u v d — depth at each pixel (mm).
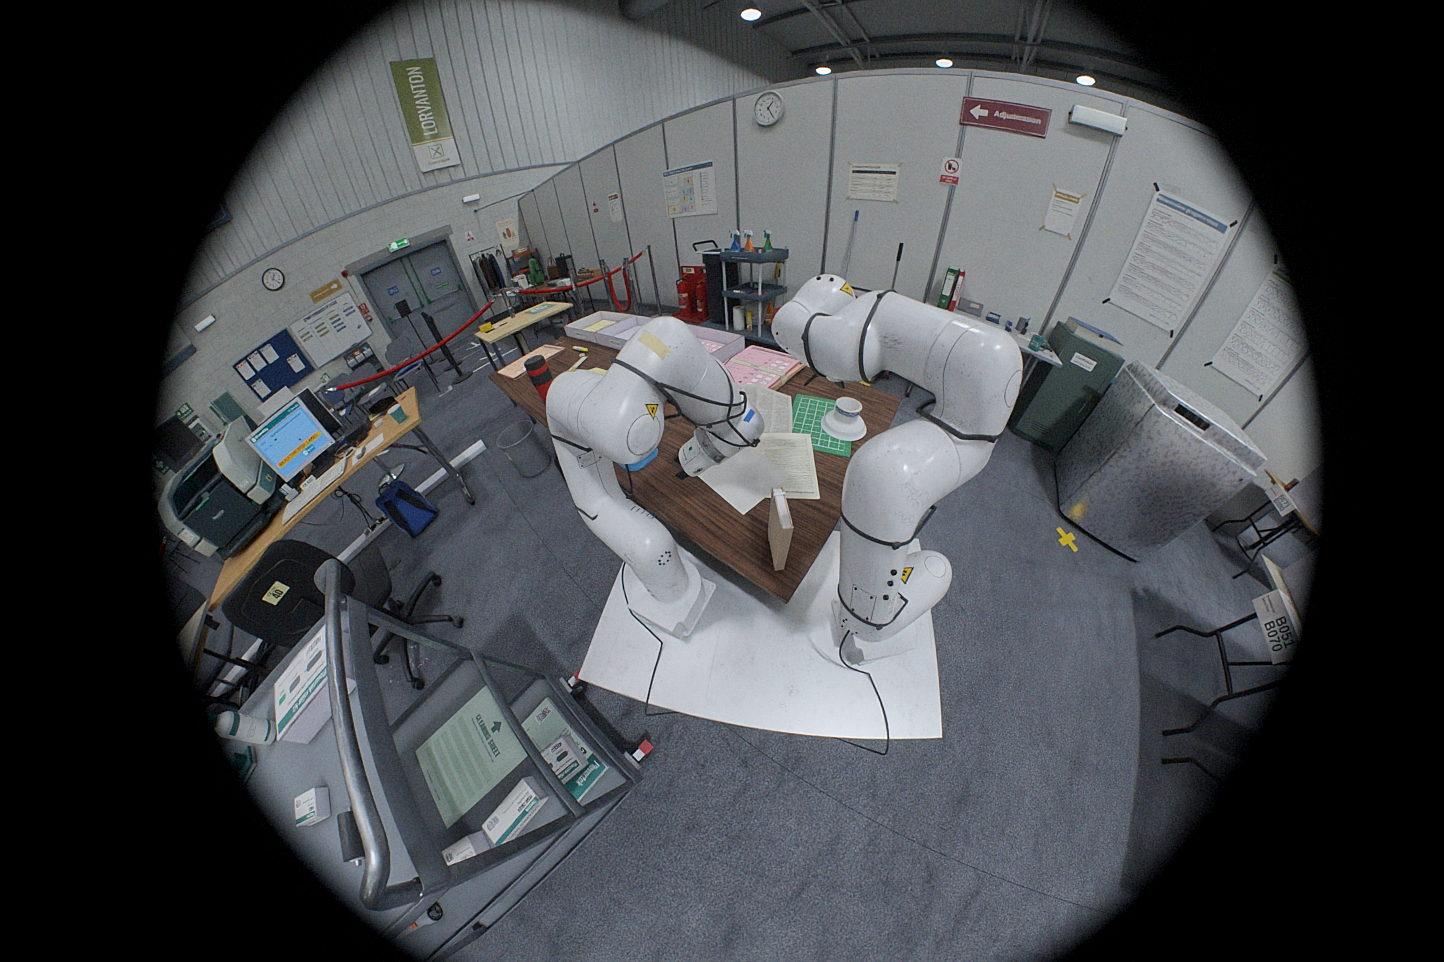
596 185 3121
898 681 449
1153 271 798
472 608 1128
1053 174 916
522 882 340
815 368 326
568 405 277
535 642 1049
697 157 2251
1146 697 558
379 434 1016
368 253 2595
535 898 374
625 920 374
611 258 3990
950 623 1038
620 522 395
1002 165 1086
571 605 1178
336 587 217
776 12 3875
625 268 2228
